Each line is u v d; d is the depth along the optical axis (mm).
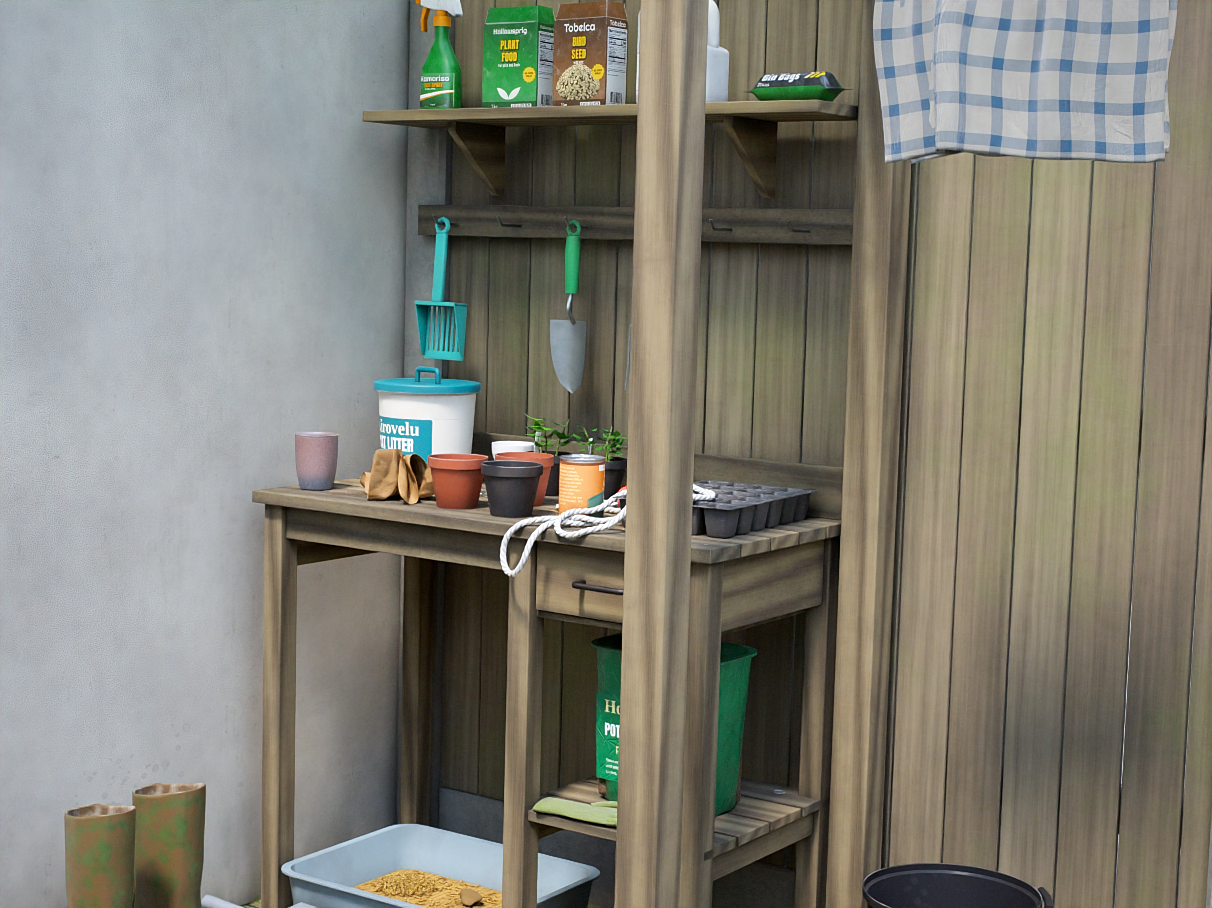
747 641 3494
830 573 3292
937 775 3296
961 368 3219
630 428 2707
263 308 3569
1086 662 3126
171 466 3416
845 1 3294
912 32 2526
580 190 3638
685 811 3022
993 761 3232
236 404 3533
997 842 3240
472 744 3887
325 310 3704
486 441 3749
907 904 3168
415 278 3858
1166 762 3062
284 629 3516
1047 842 3187
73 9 3161
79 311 3221
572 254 3534
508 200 3739
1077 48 2438
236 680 3590
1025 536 3173
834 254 3339
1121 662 3092
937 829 3303
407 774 3873
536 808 3195
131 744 3392
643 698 2726
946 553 3258
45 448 3187
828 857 3314
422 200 3833
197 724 3518
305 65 3607
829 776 3350
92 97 3207
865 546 3232
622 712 2748
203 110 3409
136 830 3120
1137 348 3042
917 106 2532
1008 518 3187
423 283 3847
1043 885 3196
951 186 3207
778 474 3378
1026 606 3180
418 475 3435
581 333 3556
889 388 3211
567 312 3547
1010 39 2470
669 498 2685
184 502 3448
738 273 3454
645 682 2722
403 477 3386
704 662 2982
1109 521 3087
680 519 2713
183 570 3459
